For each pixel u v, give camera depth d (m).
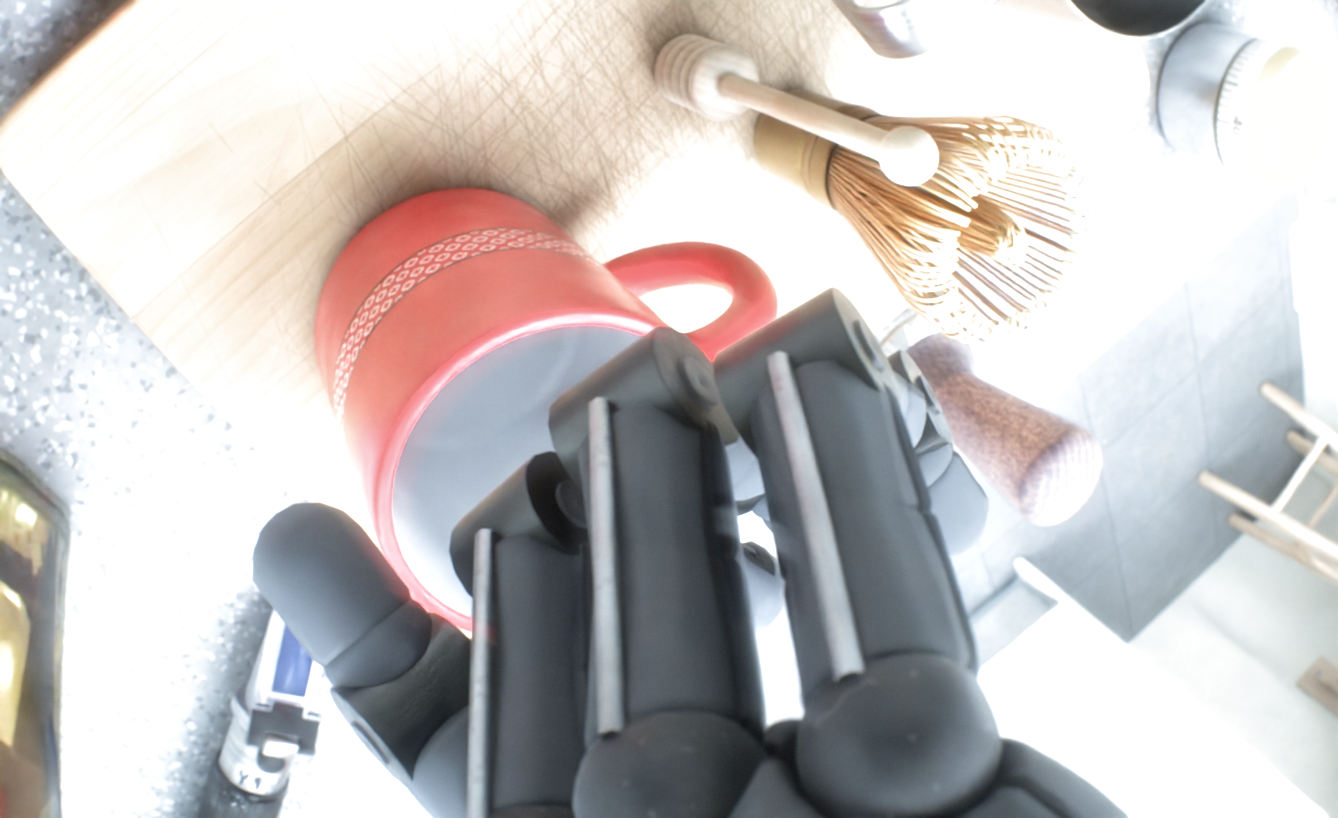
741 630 0.083
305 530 0.104
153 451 0.301
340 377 0.245
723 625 0.083
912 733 0.064
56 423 0.284
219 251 0.266
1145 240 0.447
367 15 0.258
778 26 0.308
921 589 0.075
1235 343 2.059
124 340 0.284
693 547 0.089
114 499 0.301
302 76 0.257
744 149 0.320
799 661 0.075
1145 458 2.066
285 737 0.325
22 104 0.227
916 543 0.079
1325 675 1.989
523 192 0.297
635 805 0.069
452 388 0.308
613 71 0.293
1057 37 0.353
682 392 0.100
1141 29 0.241
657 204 0.316
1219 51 0.386
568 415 0.104
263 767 0.326
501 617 0.099
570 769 0.086
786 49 0.312
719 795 0.069
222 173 0.258
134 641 0.322
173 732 0.342
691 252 0.282
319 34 0.255
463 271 0.232
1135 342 1.899
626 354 0.103
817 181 0.291
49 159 0.236
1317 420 2.042
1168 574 2.308
